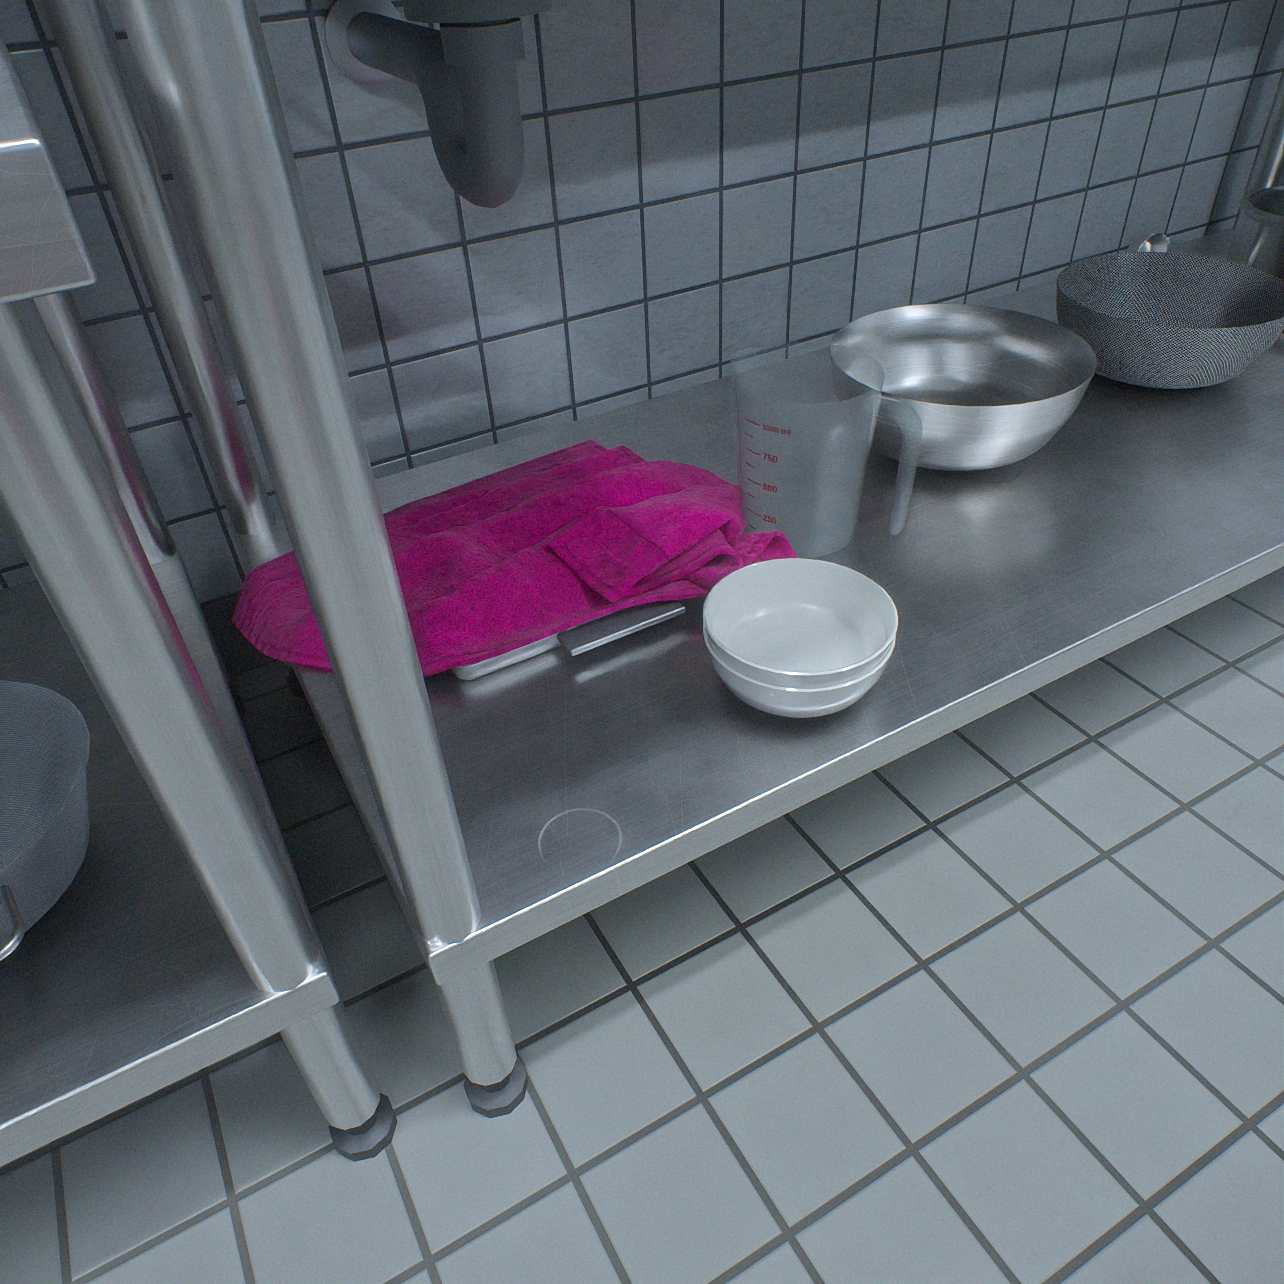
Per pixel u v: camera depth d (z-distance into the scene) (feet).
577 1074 2.269
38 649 2.560
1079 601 2.497
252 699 3.365
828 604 2.360
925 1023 2.323
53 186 0.874
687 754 2.143
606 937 2.552
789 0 3.159
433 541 2.599
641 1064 2.280
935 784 2.907
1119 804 2.813
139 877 1.954
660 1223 2.013
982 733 3.062
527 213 3.106
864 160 3.628
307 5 2.529
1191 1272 1.898
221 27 0.904
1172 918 2.512
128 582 1.213
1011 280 4.349
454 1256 1.984
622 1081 2.250
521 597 2.500
